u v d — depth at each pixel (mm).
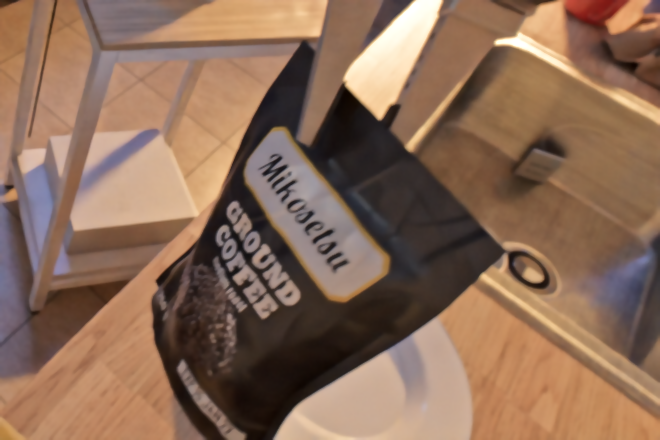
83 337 637
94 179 1598
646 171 1039
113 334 644
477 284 751
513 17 278
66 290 1657
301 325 289
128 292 678
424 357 657
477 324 716
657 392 690
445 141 1161
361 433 609
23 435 569
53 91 2132
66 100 2113
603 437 649
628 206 1073
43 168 1724
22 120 1652
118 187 1592
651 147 1024
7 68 2172
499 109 1149
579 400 672
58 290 1654
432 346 664
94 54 1063
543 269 997
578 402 670
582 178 1102
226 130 2131
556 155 1116
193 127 2117
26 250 1718
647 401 679
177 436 588
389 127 289
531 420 649
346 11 293
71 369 614
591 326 940
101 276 1551
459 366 650
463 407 622
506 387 670
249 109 2215
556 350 708
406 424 615
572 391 678
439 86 285
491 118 1163
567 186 1121
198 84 2262
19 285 1647
